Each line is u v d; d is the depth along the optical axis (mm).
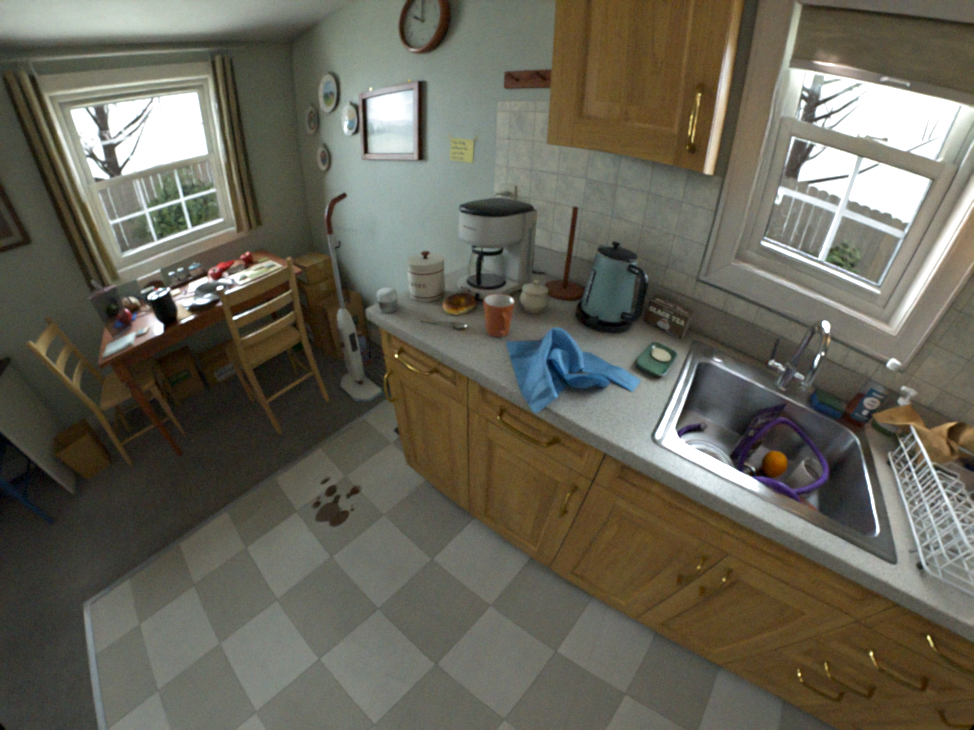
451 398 995
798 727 584
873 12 330
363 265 2146
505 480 1020
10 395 912
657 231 948
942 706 282
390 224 1777
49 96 785
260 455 1584
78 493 1130
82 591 782
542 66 891
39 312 1069
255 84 1572
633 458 614
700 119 502
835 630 437
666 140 568
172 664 703
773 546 501
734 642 679
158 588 906
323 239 2376
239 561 1103
